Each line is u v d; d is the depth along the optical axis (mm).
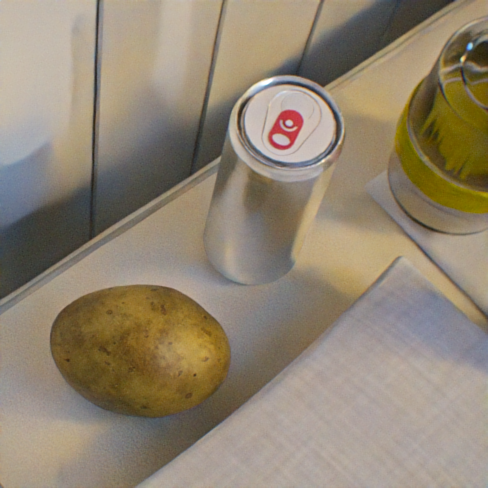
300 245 683
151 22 687
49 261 878
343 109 772
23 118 679
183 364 629
